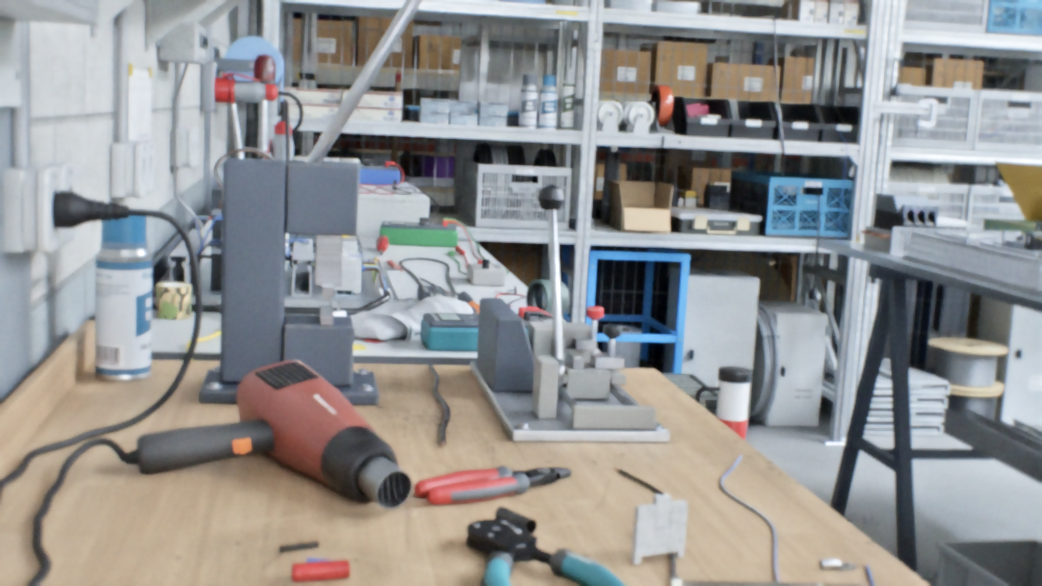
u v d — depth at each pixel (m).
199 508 1.061
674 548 0.996
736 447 1.349
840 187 4.977
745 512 1.127
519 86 6.104
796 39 5.404
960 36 4.919
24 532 0.983
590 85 4.710
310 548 0.978
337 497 1.109
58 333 1.539
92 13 1.176
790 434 5.133
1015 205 5.076
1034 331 5.430
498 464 1.238
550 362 1.371
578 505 1.122
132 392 1.453
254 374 1.220
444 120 4.676
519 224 4.769
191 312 1.998
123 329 1.494
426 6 4.570
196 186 3.395
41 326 1.438
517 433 1.323
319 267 1.458
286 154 3.243
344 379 1.462
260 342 1.445
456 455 1.262
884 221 3.840
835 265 5.647
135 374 1.510
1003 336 5.469
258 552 0.966
